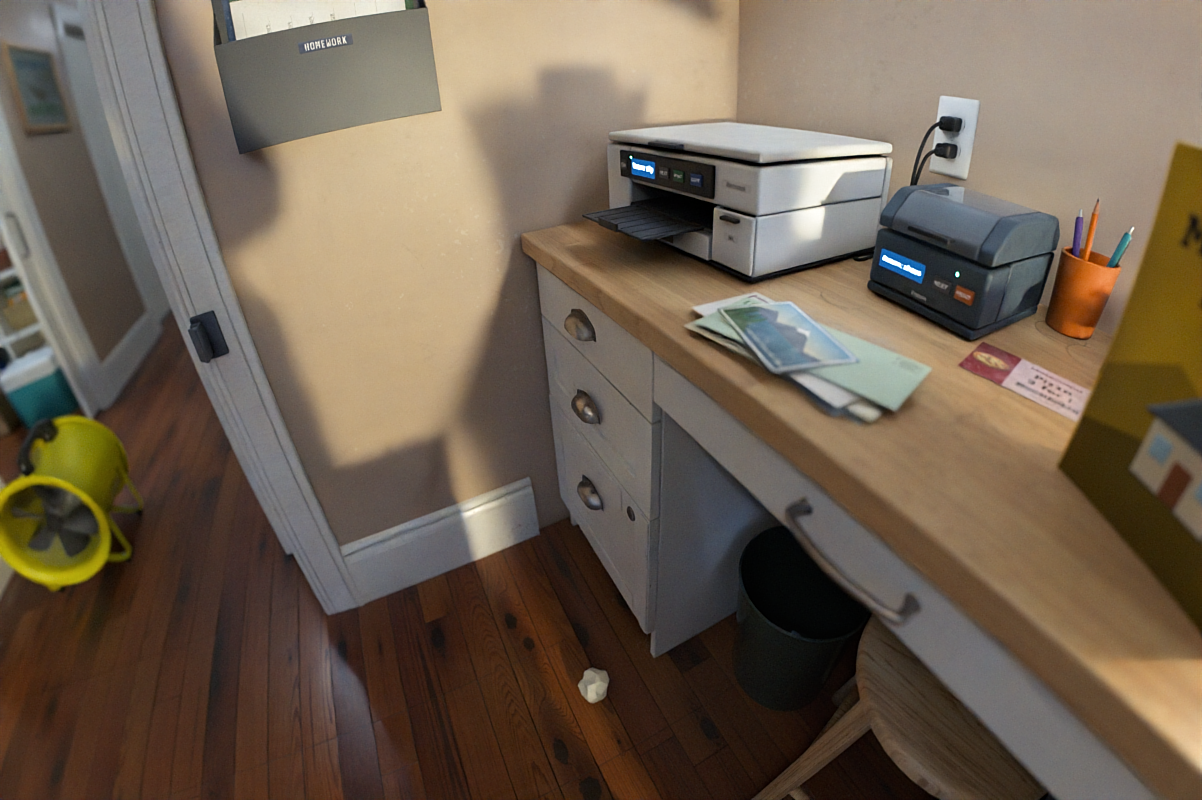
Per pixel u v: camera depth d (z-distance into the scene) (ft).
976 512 1.039
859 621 2.742
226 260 2.526
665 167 2.513
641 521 2.784
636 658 3.474
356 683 3.402
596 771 2.856
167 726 3.032
